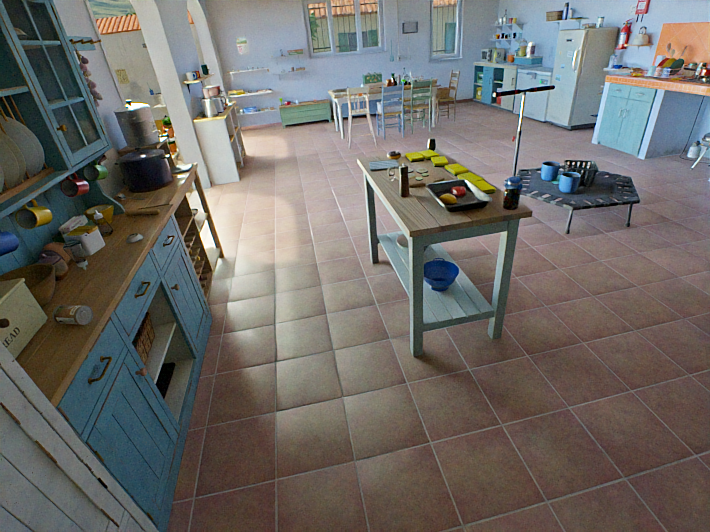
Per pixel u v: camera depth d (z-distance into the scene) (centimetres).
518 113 732.9
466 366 206.4
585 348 209.3
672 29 465.4
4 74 132.7
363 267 303.9
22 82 134.7
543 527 136.3
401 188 199.0
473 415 179.8
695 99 437.0
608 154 494.0
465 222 169.5
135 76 759.4
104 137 187.5
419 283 188.7
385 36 812.9
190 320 219.3
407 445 169.7
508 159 509.6
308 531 142.6
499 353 212.2
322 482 158.5
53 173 150.5
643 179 411.1
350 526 142.9
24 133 132.6
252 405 196.2
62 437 93.0
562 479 150.3
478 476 154.8
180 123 468.4
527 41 753.0
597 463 154.3
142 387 149.2
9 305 110.9
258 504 152.7
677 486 143.1
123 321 144.0
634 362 197.5
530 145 558.0
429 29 822.3
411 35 821.7
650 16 491.4
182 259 224.1
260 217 410.8
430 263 237.8
